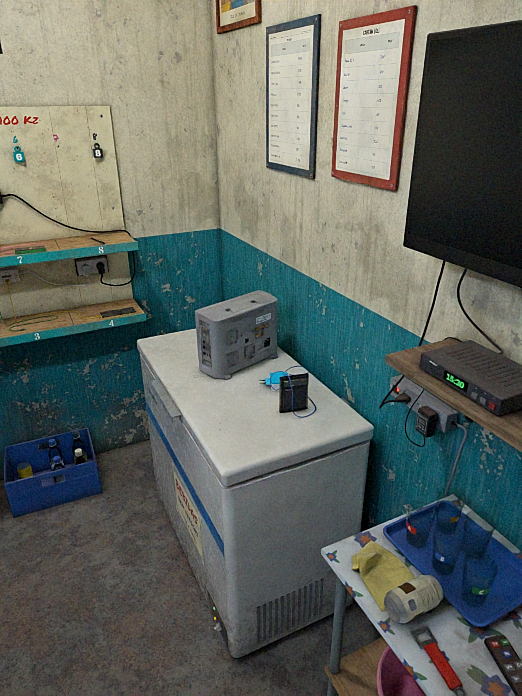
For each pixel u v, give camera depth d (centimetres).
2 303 227.6
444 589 114.1
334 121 155.7
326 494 160.0
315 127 166.1
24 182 213.1
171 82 224.4
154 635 185.7
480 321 121.9
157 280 256.9
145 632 186.7
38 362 246.4
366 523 187.9
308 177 175.0
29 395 250.8
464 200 105.1
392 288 148.5
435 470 147.3
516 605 108.5
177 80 225.2
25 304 232.1
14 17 191.9
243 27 197.7
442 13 114.4
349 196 158.3
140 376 273.6
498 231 99.2
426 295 136.5
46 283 232.6
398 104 130.3
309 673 173.2
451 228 109.6
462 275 114.4
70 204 224.2
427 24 118.7
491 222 100.2
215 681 171.0
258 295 193.8
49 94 206.2
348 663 144.1
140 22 210.5
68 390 258.7
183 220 250.9
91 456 275.6
